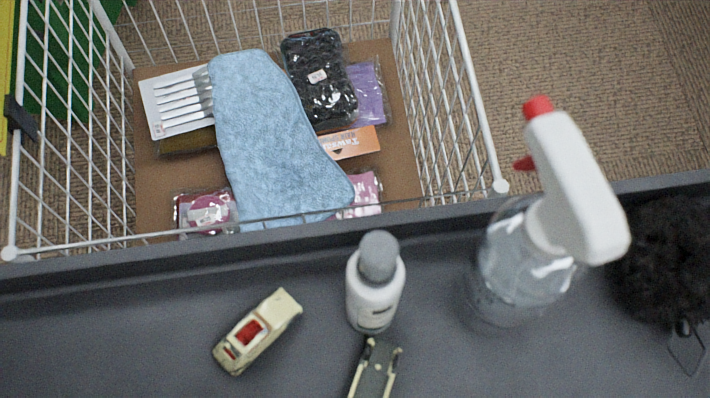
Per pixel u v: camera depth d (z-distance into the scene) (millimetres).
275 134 1020
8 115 618
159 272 541
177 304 535
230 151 1004
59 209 1470
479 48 1633
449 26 1659
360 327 504
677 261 500
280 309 515
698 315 498
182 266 538
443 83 798
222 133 1004
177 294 539
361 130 1015
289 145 1006
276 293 524
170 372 515
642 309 507
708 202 568
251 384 511
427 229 542
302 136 994
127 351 521
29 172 1505
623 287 514
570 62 1617
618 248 316
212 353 520
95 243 600
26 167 1510
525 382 511
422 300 536
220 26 1660
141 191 1030
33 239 1443
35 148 1529
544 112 339
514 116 1559
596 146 1528
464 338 524
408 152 1055
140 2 1689
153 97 1029
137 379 513
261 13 1675
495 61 1618
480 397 507
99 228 1453
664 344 522
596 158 1516
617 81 1595
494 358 518
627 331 526
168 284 542
